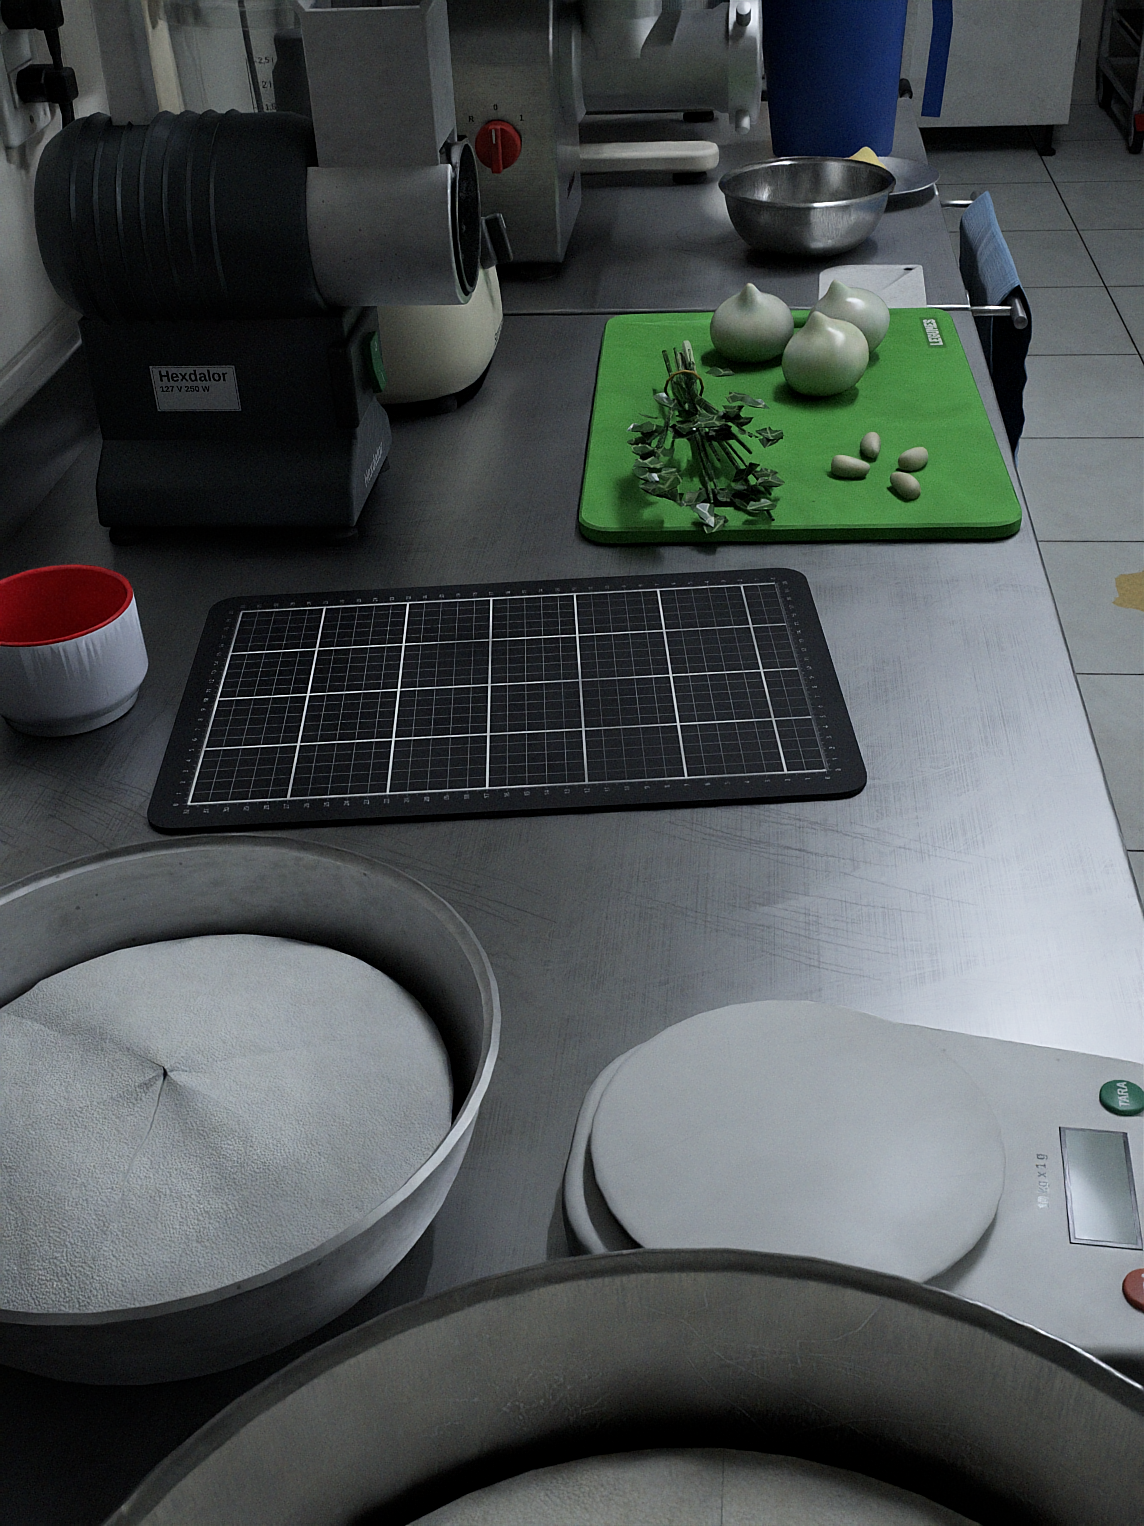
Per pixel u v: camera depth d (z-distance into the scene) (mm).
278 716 915
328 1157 575
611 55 1452
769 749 867
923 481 1105
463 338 1248
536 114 1434
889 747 870
